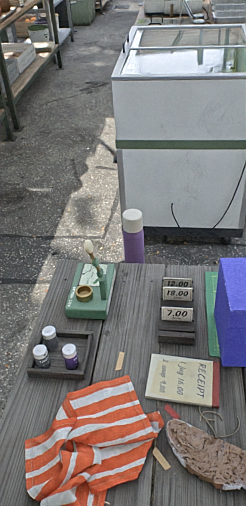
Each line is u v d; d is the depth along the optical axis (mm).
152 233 2264
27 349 858
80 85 4366
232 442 698
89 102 4005
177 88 1763
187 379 780
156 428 705
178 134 1890
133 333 876
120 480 649
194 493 642
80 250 2340
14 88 3620
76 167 3065
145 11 2774
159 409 747
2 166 3116
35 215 2619
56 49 4584
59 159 3168
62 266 1046
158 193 2099
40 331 864
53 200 2742
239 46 2015
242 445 693
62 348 848
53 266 2247
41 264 2264
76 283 948
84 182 2900
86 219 2565
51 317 920
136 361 824
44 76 4625
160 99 1799
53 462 663
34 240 2427
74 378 794
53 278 1014
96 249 2341
